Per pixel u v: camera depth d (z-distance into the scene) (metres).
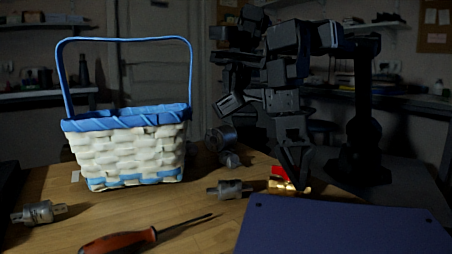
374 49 0.465
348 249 0.160
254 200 0.226
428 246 0.155
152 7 2.103
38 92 1.219
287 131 0.291
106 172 0.316
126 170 0.326
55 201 0.309
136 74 2.165
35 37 1.581
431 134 1.473
